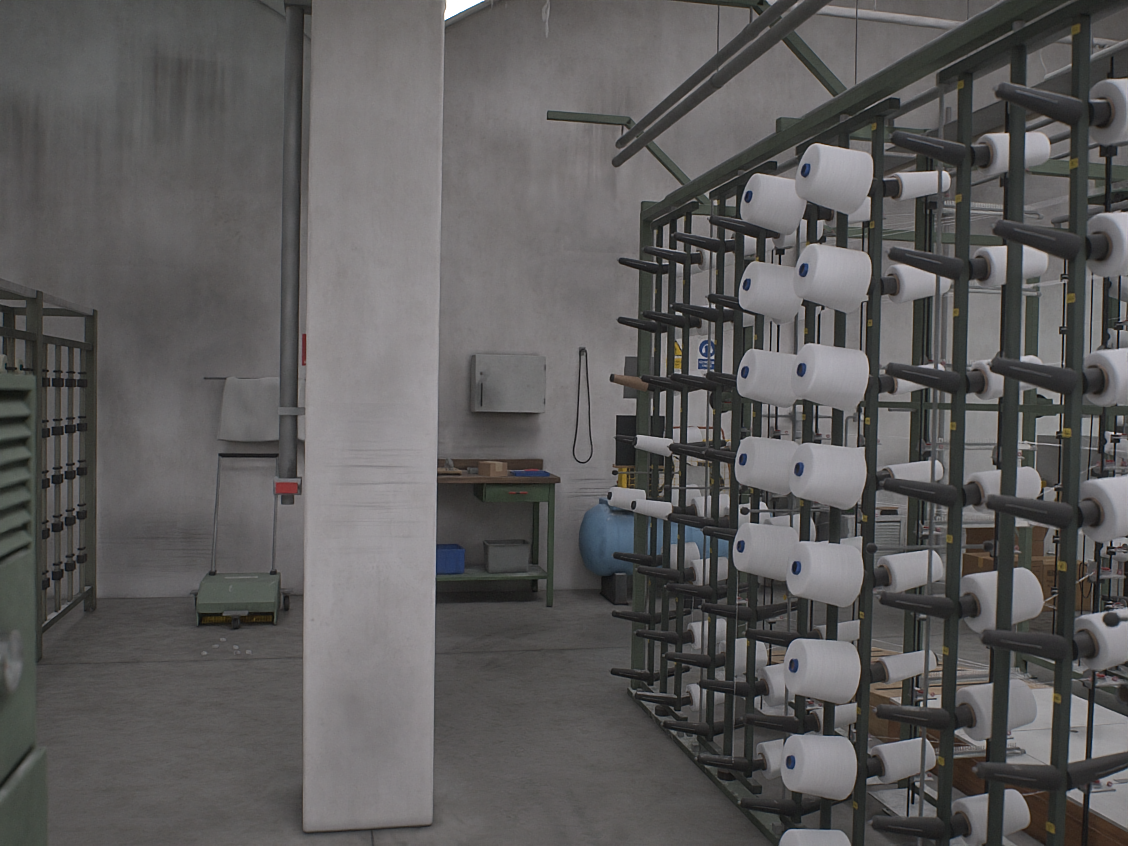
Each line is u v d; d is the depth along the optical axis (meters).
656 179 7.791
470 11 7.370
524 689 5.101
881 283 2.839
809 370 2.773
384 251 3.361
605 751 4.228
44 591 5.601
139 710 4.621
